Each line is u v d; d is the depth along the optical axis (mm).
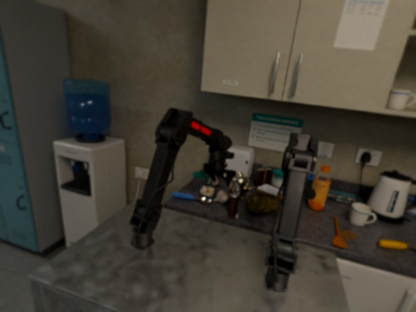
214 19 1086
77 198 1625
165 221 917
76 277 634
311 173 1342
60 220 1954
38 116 1618
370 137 1319
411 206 1179
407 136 1266
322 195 1154
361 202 1278
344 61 984
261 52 1068
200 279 671
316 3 956
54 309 681
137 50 1581
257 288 662
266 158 1530
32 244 1802
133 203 1017
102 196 1647
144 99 1670
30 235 1776
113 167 1697
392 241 949
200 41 1443
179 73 1540
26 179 1635
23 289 1609
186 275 679
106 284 623
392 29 909
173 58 1523
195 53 1473
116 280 638
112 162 1677
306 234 985
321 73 1021
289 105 1397
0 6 1305
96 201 1602
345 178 1421
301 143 741
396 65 952
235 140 1557
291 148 740
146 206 722
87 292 596
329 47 986
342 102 1029
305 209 1189
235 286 660
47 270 646
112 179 1712
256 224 1017
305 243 946
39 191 1731
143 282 641
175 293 619
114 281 635
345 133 1351
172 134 722
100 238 788
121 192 1842
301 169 678
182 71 1530
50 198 1827
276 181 1396
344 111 1321
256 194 1079
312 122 1386
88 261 690
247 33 1062
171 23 1464
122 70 1656
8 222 1812
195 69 1502
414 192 1333
